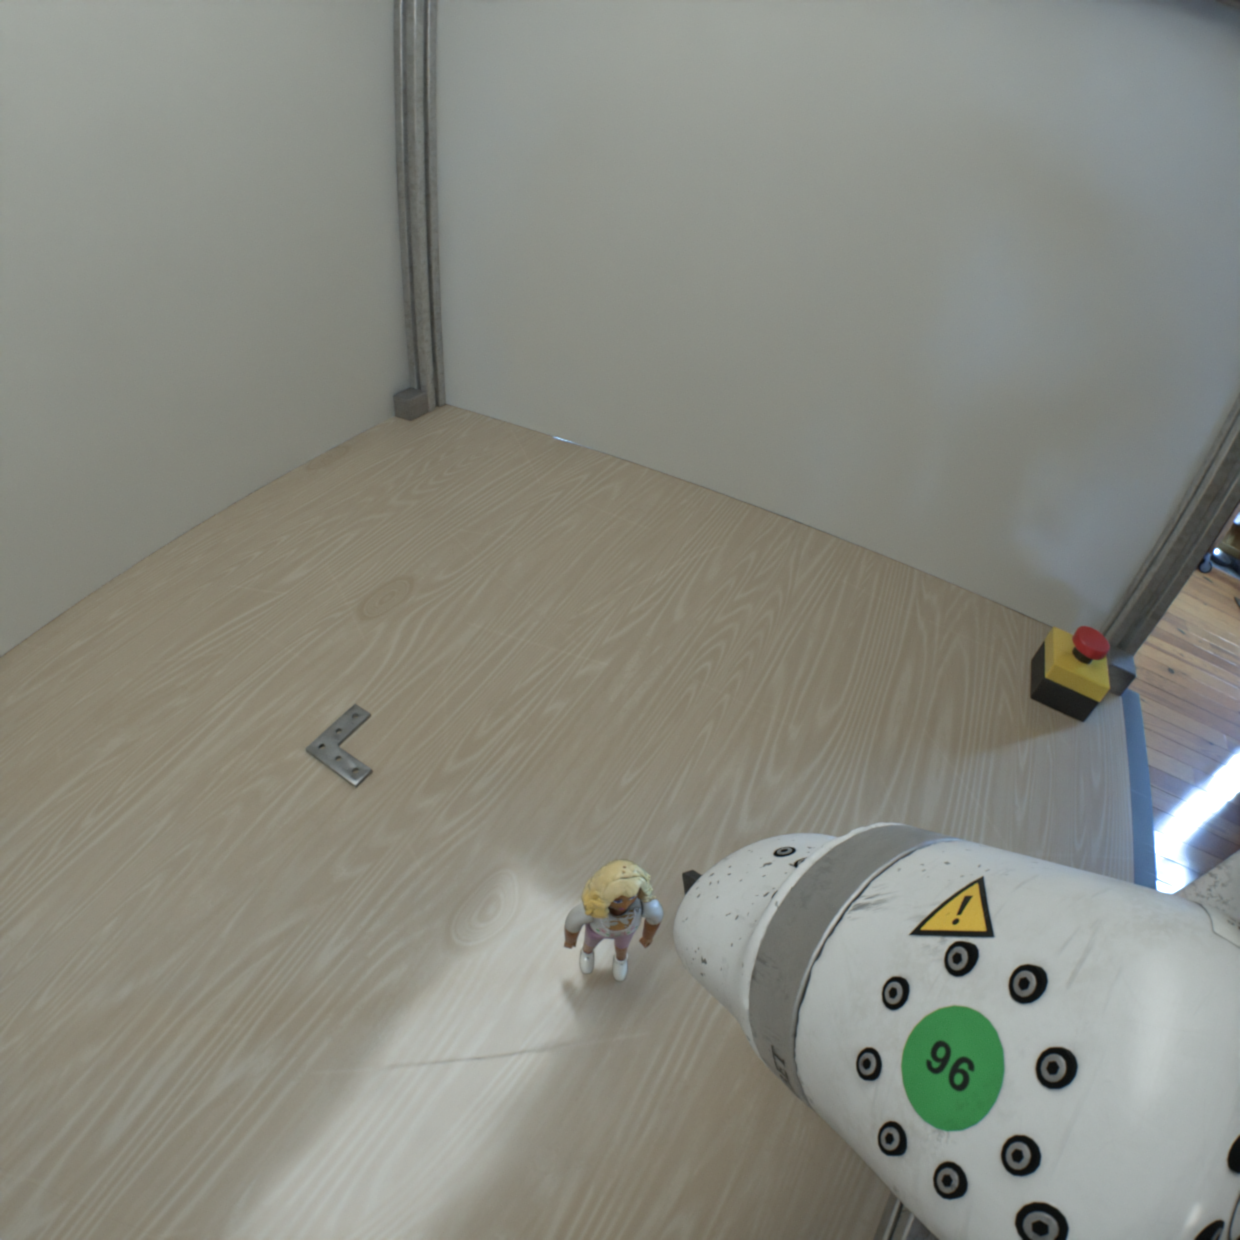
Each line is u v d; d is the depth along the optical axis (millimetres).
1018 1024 77
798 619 662
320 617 608
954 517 689
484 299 837
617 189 659
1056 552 642
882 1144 86
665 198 640
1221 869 113
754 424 756
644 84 568
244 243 600
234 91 492
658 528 764
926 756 537
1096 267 465
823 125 517
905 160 501
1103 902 83
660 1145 308
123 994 326
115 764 455
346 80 594
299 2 487
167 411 611
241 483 746
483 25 592
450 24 605
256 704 521
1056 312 509
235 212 571
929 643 651
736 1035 360
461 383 948
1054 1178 60
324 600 627
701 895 183
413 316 871
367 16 563
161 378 587
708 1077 339
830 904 130
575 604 652
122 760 459
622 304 747
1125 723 584
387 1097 314
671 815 481
